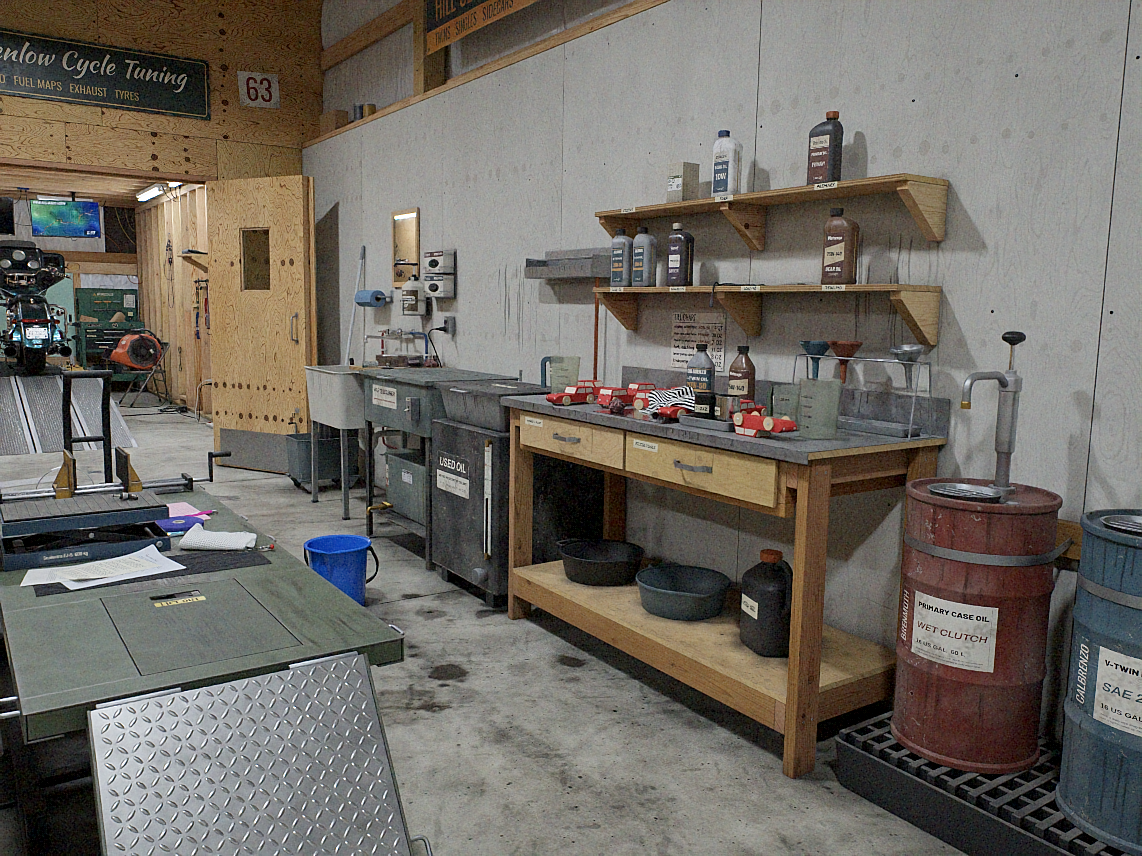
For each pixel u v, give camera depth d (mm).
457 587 4071
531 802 2317
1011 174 2448
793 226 3080
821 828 2225
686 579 3326
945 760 2231
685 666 2793
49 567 2388
